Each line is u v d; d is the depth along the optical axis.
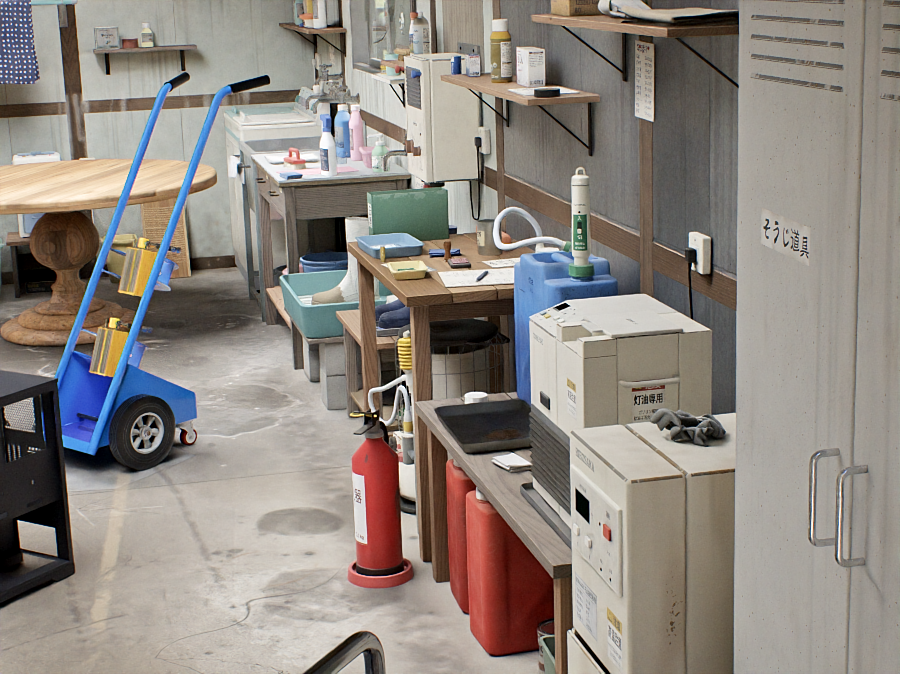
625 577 2.570
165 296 8.353
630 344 3.172
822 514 2.105
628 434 2.760
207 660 3.994
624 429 2.790
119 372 5.451
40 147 8.686
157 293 8.435
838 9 1.941
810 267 2.076
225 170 8.948
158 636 4.146
